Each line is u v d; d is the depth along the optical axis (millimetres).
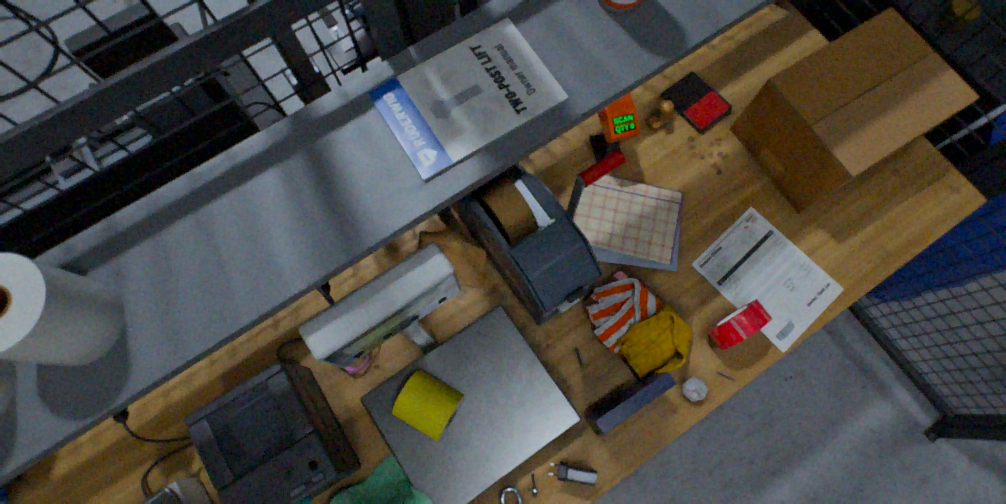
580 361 1119
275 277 593
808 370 2011
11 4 2352
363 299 648
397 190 621
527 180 1086
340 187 622
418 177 626
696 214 1214
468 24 683
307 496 915
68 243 603
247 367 1120
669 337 1093
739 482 1904
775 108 1109
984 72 1293
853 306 1953
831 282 1172
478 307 1155
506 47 667
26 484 1057
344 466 962
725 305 1158
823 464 1921
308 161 631
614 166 887
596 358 1126
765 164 1225
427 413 943
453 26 683
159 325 578
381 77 662
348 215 613
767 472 1913
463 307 1155
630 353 1085
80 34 891
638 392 1000
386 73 664
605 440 1082
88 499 1050
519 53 665
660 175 1240
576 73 664
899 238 1200
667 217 1197
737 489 1898
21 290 481
